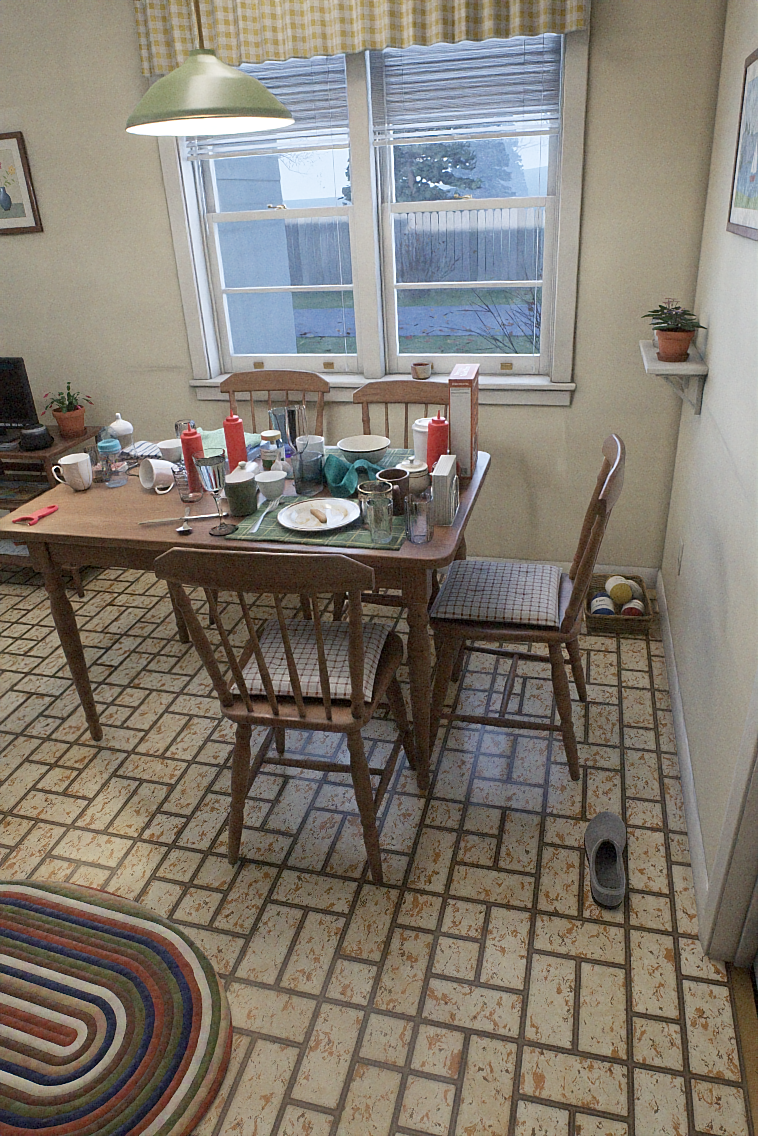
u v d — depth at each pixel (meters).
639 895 1.688
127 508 1.970
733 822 1.386
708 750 1.728
